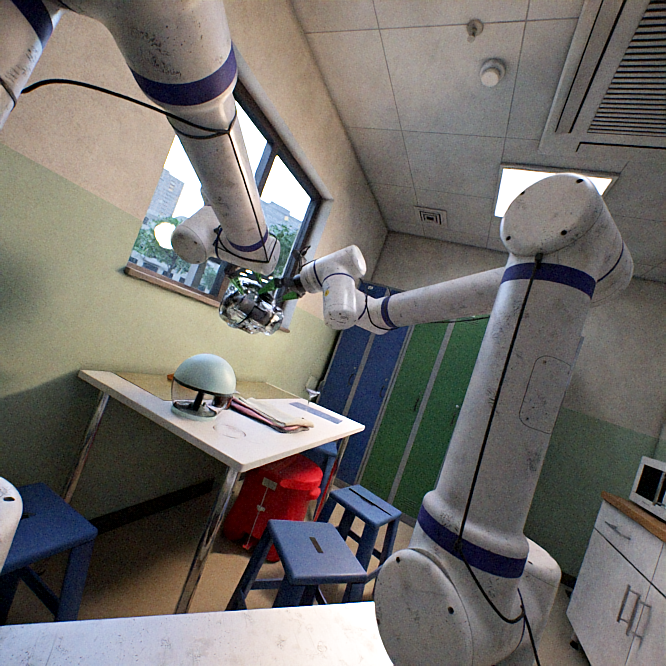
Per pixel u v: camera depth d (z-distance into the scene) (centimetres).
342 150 223.0
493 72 141.8
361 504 156.3
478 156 199.7
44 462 114.8
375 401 281.7
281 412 138.9
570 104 143.5
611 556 165.5
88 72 93.4
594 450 261.3
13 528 27.5
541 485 269.7
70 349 111.1
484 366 51.0
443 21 133.4
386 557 160.5
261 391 188.3
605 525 180.1
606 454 258.3
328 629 62.8
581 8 114.0
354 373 292.0
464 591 43.4
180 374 104.1
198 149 48.6
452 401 260.7
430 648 42.4
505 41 132.6
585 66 127.0
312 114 184.4
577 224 45.0
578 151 165.6
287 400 190.6
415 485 260.5
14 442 104.9
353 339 297.3
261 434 115.4
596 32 115.1
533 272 47.0
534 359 46.6
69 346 110.6
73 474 115.6
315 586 127.2
